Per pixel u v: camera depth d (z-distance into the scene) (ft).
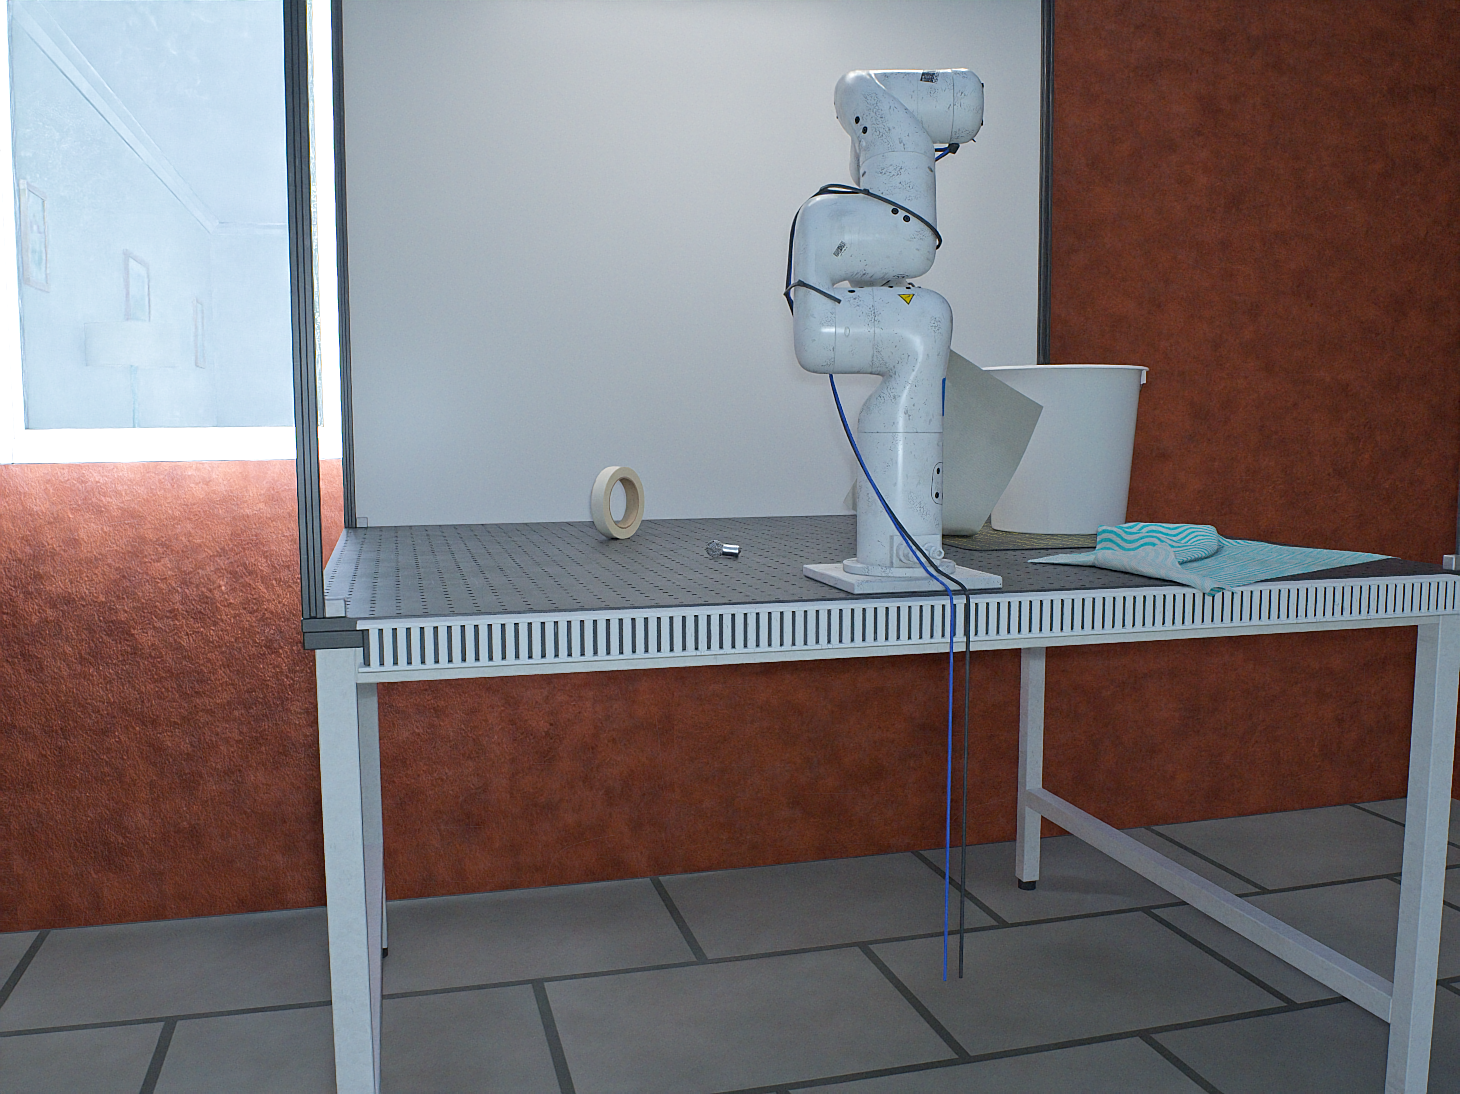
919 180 4.493
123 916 7.906
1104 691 9.557
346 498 7.167
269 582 7.931
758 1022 6.607
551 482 7.516
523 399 7.424
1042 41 7.985
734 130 7.572
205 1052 6.259
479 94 7.181
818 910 8.141
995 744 9.364
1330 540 9.952
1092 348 9.234
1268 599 4.563
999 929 7.803
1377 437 9.970
